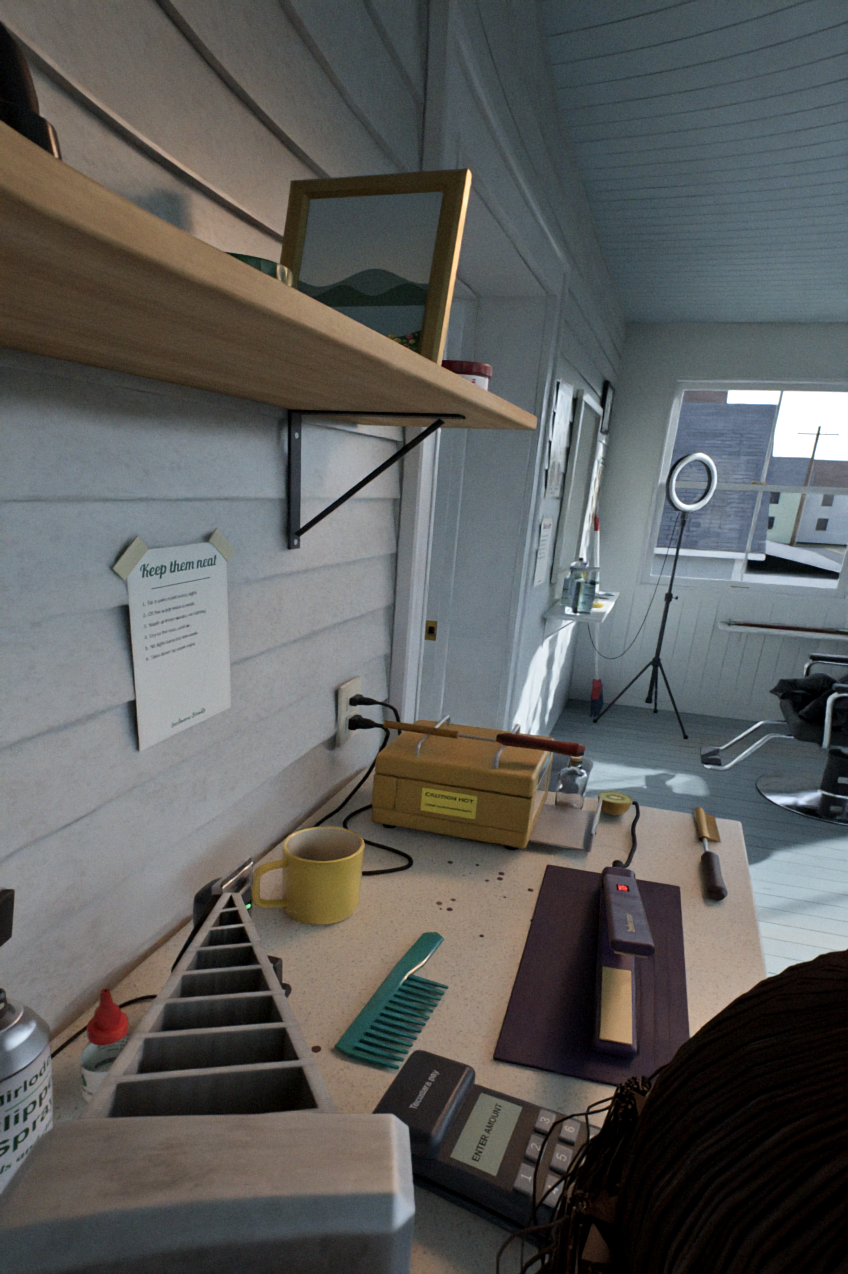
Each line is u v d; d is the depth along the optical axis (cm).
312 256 64.6
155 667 65.9
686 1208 17.6
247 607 79.9
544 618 289.5
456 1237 47.9
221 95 63.6
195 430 66.9
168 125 57.3
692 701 418.9
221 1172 6.1
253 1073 8.2
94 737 61.4
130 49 54.4
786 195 209.9
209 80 62.2
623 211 224.9
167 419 63.2
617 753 350.2
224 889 58.4
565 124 175.4
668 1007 68.3
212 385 61.3
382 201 62.7
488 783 93.5
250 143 67.4
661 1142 19.4
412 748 99.6
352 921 79.7
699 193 209.7
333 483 93.4
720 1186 16.8
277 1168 6.2
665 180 202.2
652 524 402.3
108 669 61.0
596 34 147.8
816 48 154.2
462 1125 52.1
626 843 100.2
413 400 64.6
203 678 73.2
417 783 96.4
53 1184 6.1
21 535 51.1
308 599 93.0
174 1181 6.1
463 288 182.5
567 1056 61.8
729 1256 16.4
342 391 60.6
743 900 87.7
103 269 26.6
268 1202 5.9
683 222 231.7
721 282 294.5
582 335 253.4
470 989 69.9
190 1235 5.8
